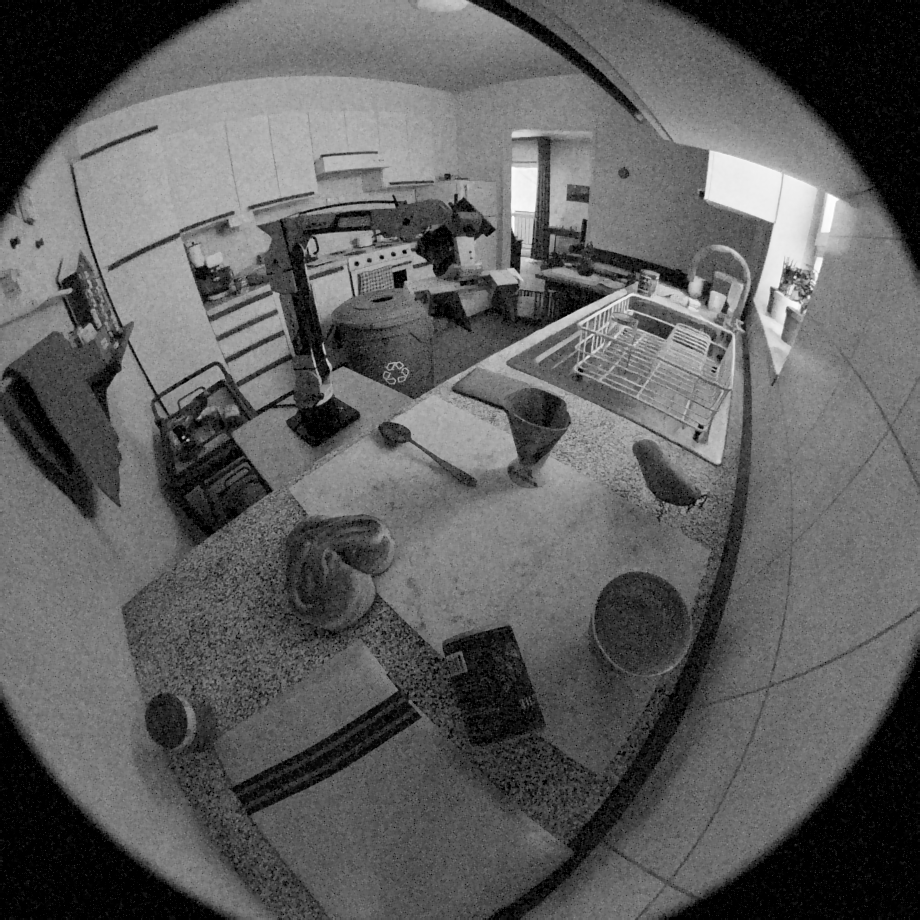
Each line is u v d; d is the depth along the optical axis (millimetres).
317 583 303
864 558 88
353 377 904
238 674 268
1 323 151
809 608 126
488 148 2328
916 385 58
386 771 205
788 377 349
